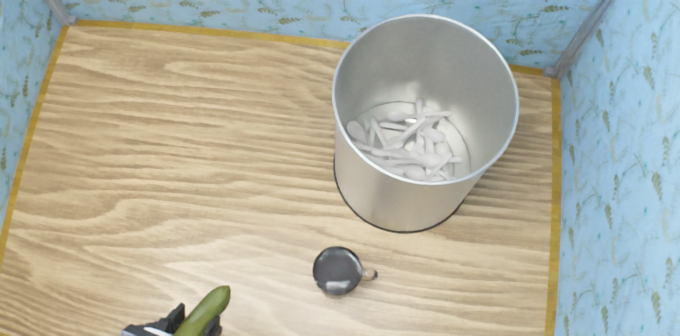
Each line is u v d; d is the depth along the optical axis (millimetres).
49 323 969
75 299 987
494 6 984
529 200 1059
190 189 1063
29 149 1087
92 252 1019
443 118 1104
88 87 1134
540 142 1099
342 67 826
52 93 1130
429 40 897
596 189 895
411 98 1098
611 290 775
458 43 876
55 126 1104
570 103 1072
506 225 1043
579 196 969
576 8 943
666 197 652
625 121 808
